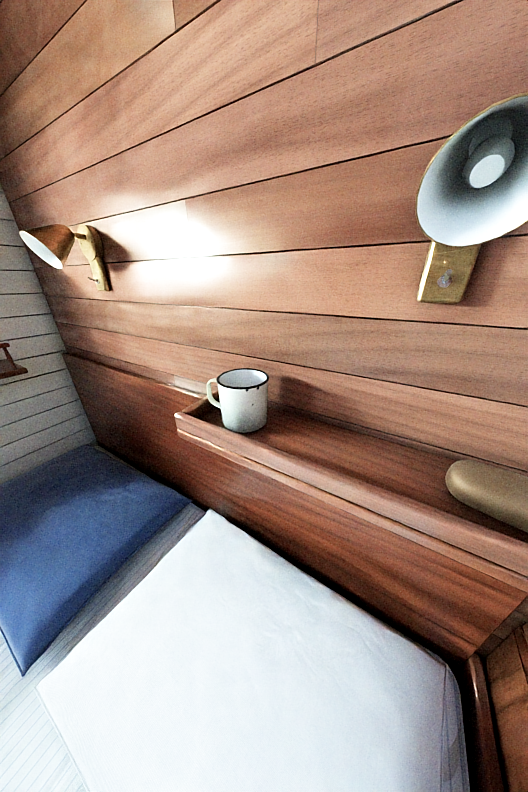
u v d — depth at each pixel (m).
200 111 0.336
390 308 0.309
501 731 0.364
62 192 0.562
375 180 0.269
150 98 0.366
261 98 0.294
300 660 0.368
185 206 0.407
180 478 0.782
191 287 0.469
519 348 0.261
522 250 0.233
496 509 0.240
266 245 0.361
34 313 0.815
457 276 0.252
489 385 0.287
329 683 0.349
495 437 0.304
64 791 0.341
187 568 0.498
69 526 0.572
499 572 0.211
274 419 0.434
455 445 0.332
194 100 0.335
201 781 0.282
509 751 0.342
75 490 0.664
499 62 0.200
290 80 0.273
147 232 0.473
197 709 0.326
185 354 0.558
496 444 0.306
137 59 0.354
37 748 0.373
